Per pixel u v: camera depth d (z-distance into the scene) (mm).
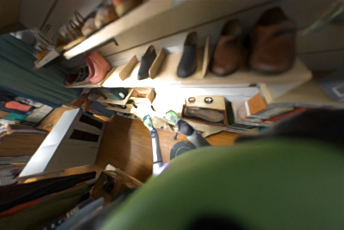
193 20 324
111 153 1567
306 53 316
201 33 351
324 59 309
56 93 960
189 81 296
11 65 703
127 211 72
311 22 250
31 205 447
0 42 651
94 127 1746
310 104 297
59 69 958
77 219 407
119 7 175
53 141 1146
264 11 242
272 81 210
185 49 300
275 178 54
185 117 626
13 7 471
